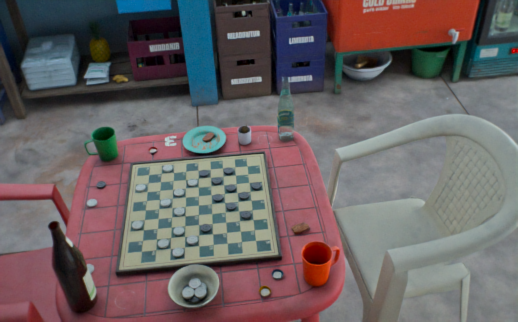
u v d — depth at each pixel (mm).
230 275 1473
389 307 1646
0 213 2700
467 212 1803
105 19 3607
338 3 3003
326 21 3105
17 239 2563
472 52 3307
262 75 3299
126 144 1931
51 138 3153
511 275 2293
